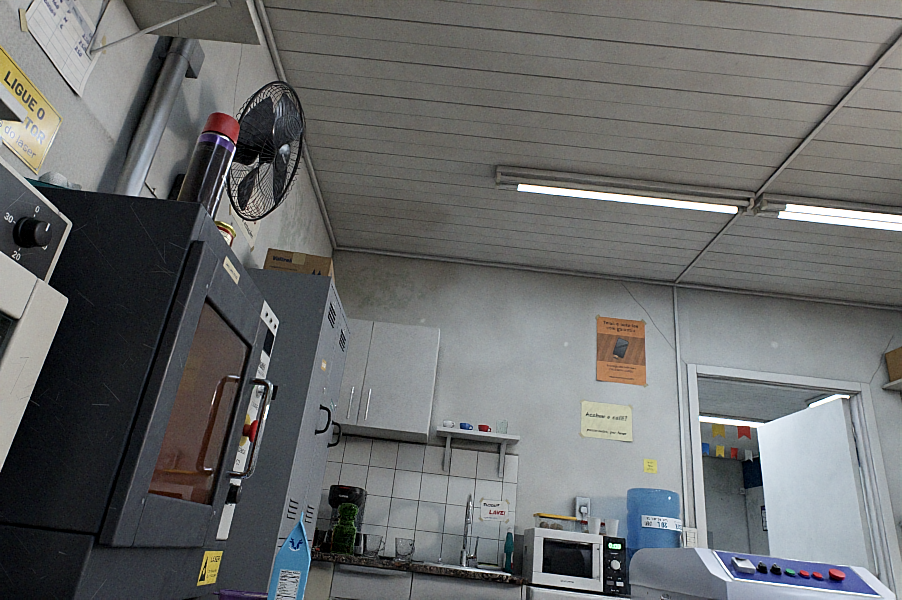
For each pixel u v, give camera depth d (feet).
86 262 2.456
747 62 6.989
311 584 8.423
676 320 12.050
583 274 12.376
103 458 2.143
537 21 6.790
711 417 21.667
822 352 11.874
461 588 8.441
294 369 6.244
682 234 10.626
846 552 11.205
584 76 7.470
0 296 1.849
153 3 4.430
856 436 11.503
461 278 12.371
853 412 11.662
